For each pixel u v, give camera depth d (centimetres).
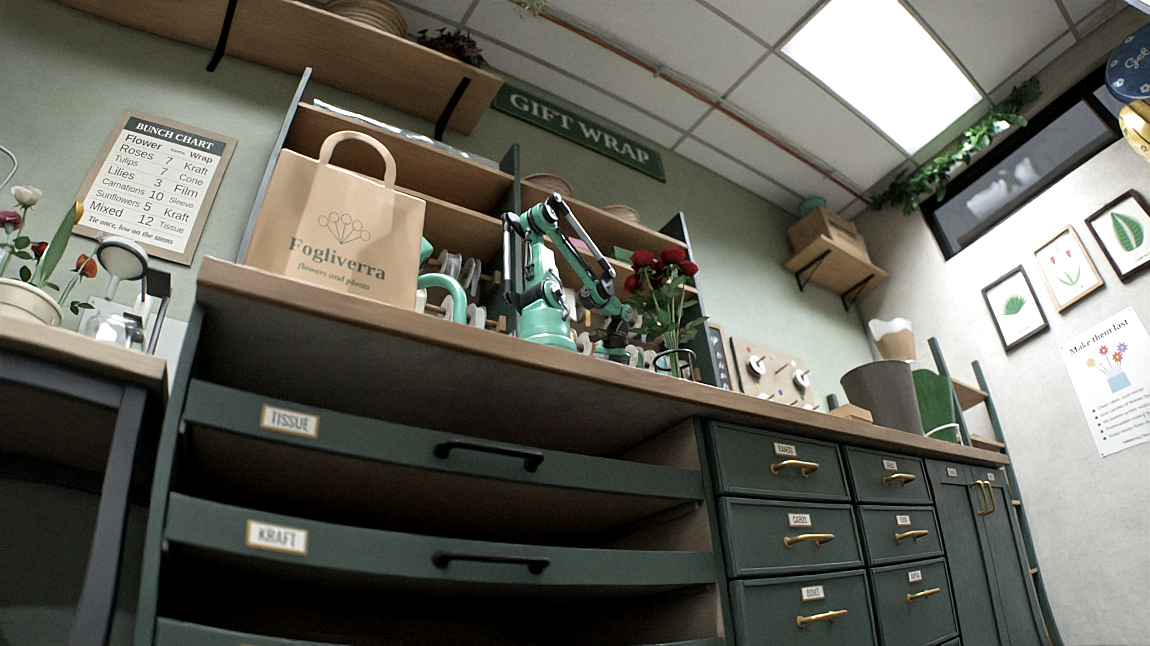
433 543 68.6
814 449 117.1
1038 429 222.9
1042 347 230.1
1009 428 236.7
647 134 289.7
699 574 87.8
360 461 72.3
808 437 121.9
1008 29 227.3
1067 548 194.8
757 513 98.8
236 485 80.7
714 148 299.2
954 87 261.2
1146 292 190.1
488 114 231.3
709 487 98.1
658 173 276.6
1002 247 258.9
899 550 118.1
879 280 318.3
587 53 247.7
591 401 97.1
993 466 177.7
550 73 255.5
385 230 94.4
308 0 207.3
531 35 237.9
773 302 280.3
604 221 200.9
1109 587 177.8
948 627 116.0
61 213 116.9
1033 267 241.3
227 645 49.2
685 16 233.4
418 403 93.7
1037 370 230.1
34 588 82.7
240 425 62.2
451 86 197.9
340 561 61.3
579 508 96.5
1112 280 203.4
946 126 284.8
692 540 96.5
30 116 121.3
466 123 212.6
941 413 193.2
